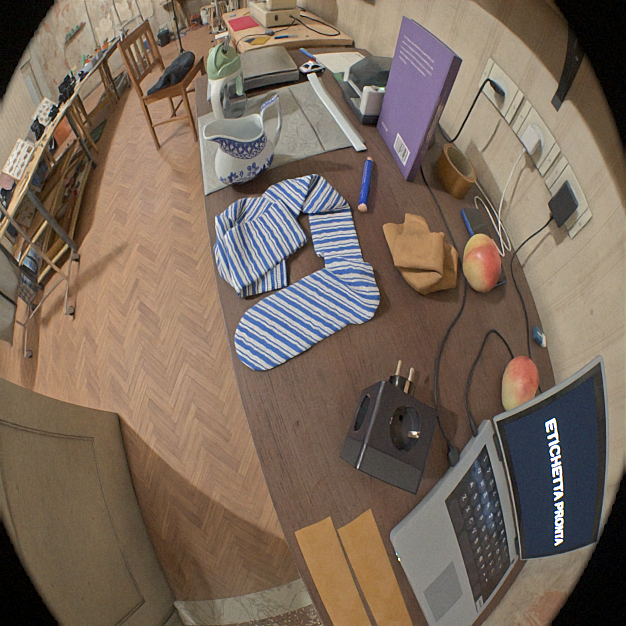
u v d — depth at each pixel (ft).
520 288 1.161
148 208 4.144
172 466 2.801
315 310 1.018
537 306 1.145
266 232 1.080
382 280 1.093
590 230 0.474
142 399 3.045
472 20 0.748
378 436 0.644
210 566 2.368
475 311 1.077
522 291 1.155
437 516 0.718
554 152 0.622
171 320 3.463
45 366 2.846
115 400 2.970
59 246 3.356
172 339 3.374
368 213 1.208
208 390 3.194
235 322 0.999
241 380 0.930
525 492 0.589
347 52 1.974
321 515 0.784
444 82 0.726
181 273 3.716
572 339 0.776
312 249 1.121
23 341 2.846
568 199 0.571
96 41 5.288
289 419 0.896
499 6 0.431
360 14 1.863
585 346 0.630
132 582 1.440
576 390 0.361
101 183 4.493
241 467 2.910
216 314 3.536
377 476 0.607
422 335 1.022
